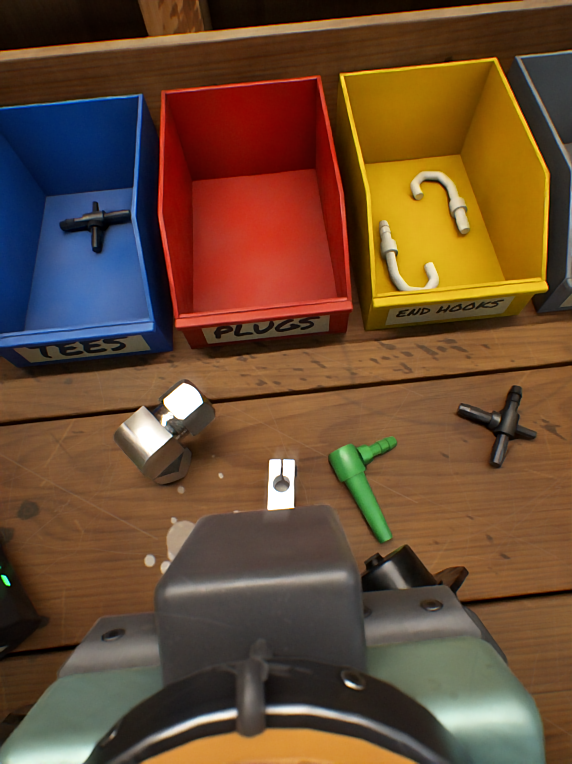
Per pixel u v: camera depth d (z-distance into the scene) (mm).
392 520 260
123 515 266
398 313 293
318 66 308
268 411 290
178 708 53
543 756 63
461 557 251
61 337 270
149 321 273
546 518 258
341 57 304
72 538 262
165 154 280
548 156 280
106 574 253
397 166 368
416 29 293
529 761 61
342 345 307
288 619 64
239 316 271
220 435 284
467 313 302
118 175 356
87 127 317
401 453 276
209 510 266
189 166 355
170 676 64
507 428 267
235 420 288
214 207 357
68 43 365
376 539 256
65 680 76
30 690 232
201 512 266
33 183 350
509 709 63
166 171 278
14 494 273
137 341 292
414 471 271
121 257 339
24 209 333
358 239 298
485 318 312
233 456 279
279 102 315
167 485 273
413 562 182
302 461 276
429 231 340
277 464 260
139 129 287
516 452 274
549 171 280
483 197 338
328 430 283
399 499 265
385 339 308
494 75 304
